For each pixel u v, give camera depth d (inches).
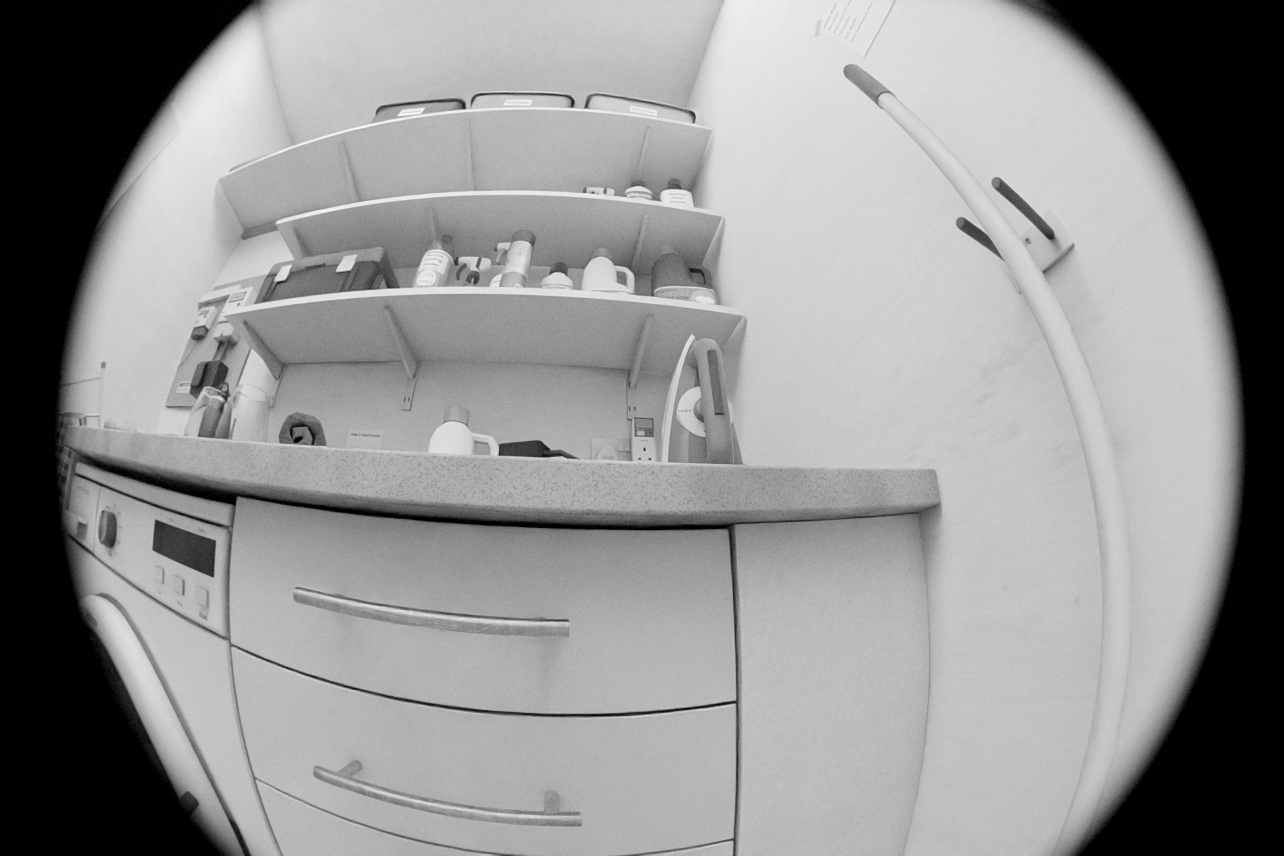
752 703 10.43
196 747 4.33
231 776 4.56
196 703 5.25
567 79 45.15
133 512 6.36
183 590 6.71
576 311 30.71
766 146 26.72
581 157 41.92
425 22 28.31
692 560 11.83
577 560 11.19
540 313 30.62
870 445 17.50
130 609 4.83
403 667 8.95
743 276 32.65
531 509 10.00
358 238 32.92
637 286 44.24
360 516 10.15
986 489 10.75
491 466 10.14
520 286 30.10
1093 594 5.64
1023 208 6.36
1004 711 7.55
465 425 31.05
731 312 31.50
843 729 10.45
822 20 14.93
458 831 7.14
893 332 15.80
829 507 11.68
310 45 21.72
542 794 8.36
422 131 33.64
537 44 37.89
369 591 9.47
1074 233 5.93
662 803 8.85
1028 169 6.85
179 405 25.79
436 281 31.03
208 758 4.32
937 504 12.77
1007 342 9.73
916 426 14.53
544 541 11.18
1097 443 4.46
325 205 39.10
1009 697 7.60
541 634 8.78
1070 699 5.12
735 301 34.45
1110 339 5.48
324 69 28.01
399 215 31.68
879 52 11.69
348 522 9.99
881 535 13.29
